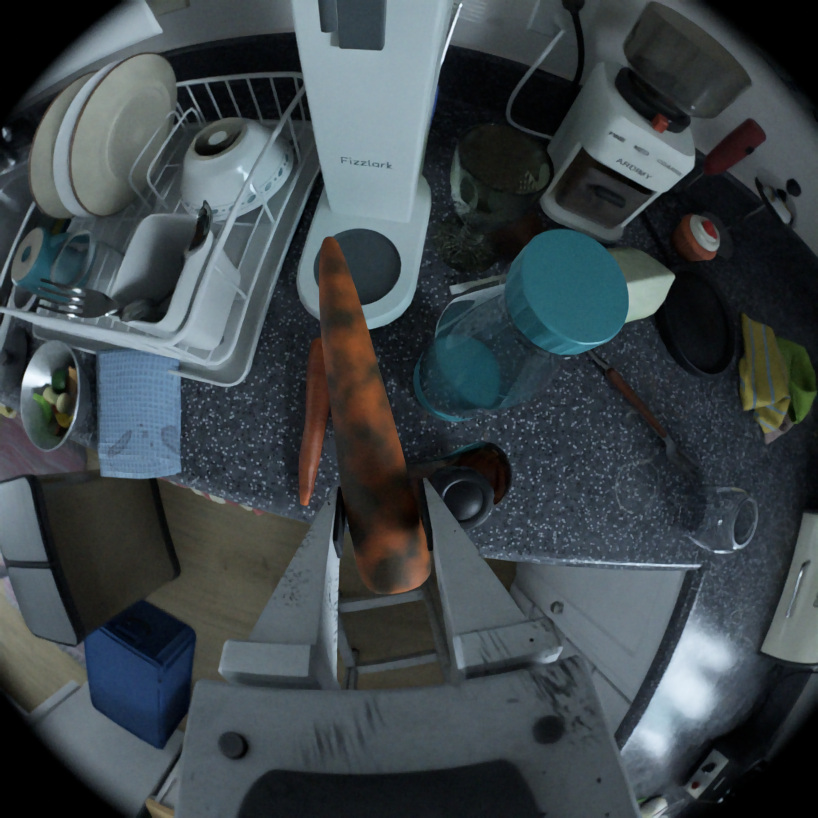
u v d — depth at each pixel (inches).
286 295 15.24
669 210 17.62
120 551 34.11
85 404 13.20
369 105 8.28
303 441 14.20
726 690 15.86
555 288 4.98
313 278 14.48
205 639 46.03
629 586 23.52
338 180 12.28
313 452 14.15
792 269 17.85
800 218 13.42
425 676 48.70
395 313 14.80
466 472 6.91
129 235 13.67
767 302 18.14
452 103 16.82
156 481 46.99
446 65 14.13
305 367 15.10
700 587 16.01
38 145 6.49
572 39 10.53
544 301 4.95
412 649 48.93
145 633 38.08
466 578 4.01
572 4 7.58
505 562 51.07
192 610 46.29
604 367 16.16
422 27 5.32
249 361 14.24
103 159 8.78
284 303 15.21
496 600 3.66
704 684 15.71
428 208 15.23
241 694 2.20
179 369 14.14
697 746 15.34
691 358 16.20
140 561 37.55
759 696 16.20
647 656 18.21
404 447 15.22
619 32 9.01
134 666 32.99
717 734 15.57
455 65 14.02
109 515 34.09
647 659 18.07
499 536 15.28
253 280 14.01
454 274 15.93
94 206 10.16
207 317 11.85
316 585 3.99
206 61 13.28
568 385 16.02
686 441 16.46
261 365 14.95
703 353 16.29
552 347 5.42
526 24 10.57
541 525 15.47
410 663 43.47
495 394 8.17
